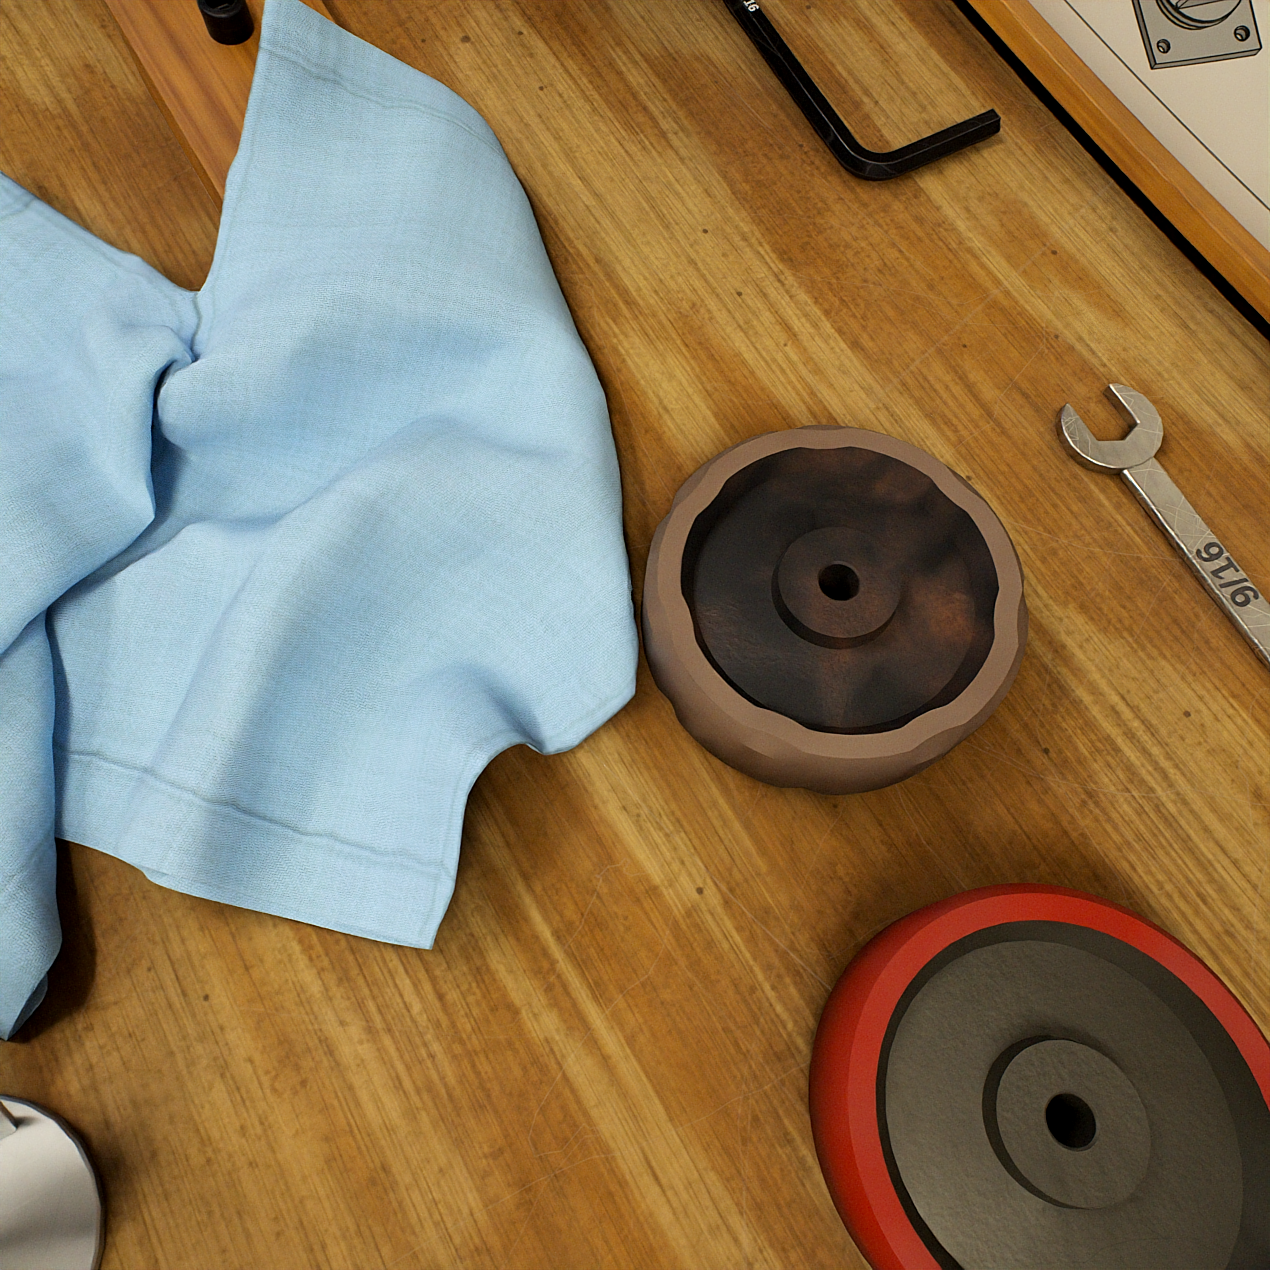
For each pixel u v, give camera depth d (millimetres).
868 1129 232
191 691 276
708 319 346
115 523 293
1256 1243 232
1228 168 346
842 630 272
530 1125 261
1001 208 364
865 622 273
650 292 349
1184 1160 238
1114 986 251
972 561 287
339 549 278
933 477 290
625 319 346
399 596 297
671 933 277
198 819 260
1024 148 374
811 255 356
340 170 320
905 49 389
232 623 272
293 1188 255
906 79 384
